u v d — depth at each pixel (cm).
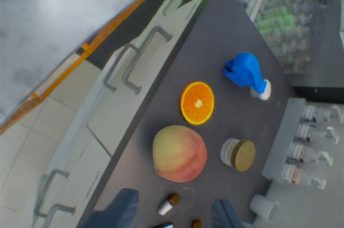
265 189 52.1
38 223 46.3
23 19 17.3
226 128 38.4
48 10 18.6
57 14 19.2
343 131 44.5
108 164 28.3
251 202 47.5
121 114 35.6
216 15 33.8
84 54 91.2
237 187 43.4
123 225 8.3
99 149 35.3
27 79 18.4
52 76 94.9
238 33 37.7
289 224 43.7
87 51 90.8
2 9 15.9
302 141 52.4
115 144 30.6
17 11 16.8
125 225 8.5
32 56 18.4
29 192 92.5
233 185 42.4
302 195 45.1
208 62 33.8
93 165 33.6
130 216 9.7
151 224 30.7
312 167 46.7
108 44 110.0
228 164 37.4
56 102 97.6
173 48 32.5
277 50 54.0
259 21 59.3
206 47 33.2
